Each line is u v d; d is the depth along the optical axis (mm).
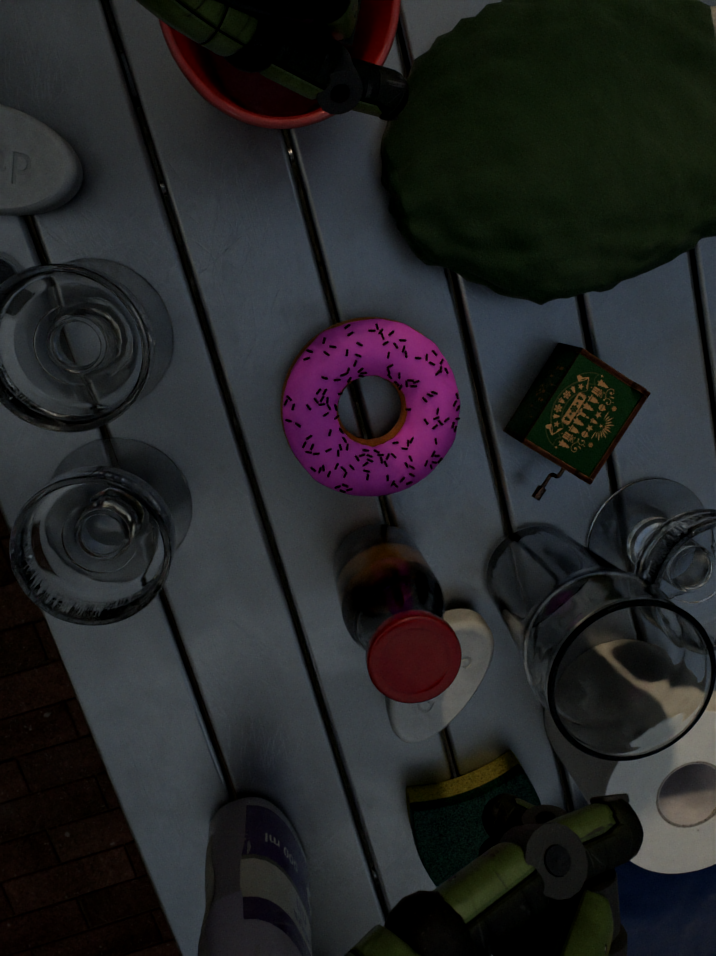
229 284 466
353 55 418
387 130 440
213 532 501
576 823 200
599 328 502
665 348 511
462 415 504
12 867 1337
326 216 464
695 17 439
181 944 570
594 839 198
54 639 504
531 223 429
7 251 446
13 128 409
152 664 516
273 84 436
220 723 533
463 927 179
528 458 517
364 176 462
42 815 1321
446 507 517
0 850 1327
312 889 574
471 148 427
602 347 505
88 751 1304
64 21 423
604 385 470
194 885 560
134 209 450
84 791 1321
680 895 559
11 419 468
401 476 473
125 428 478
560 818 204
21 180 414
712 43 443
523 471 518
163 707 525
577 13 430
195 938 571
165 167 447
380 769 558
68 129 435
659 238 448
